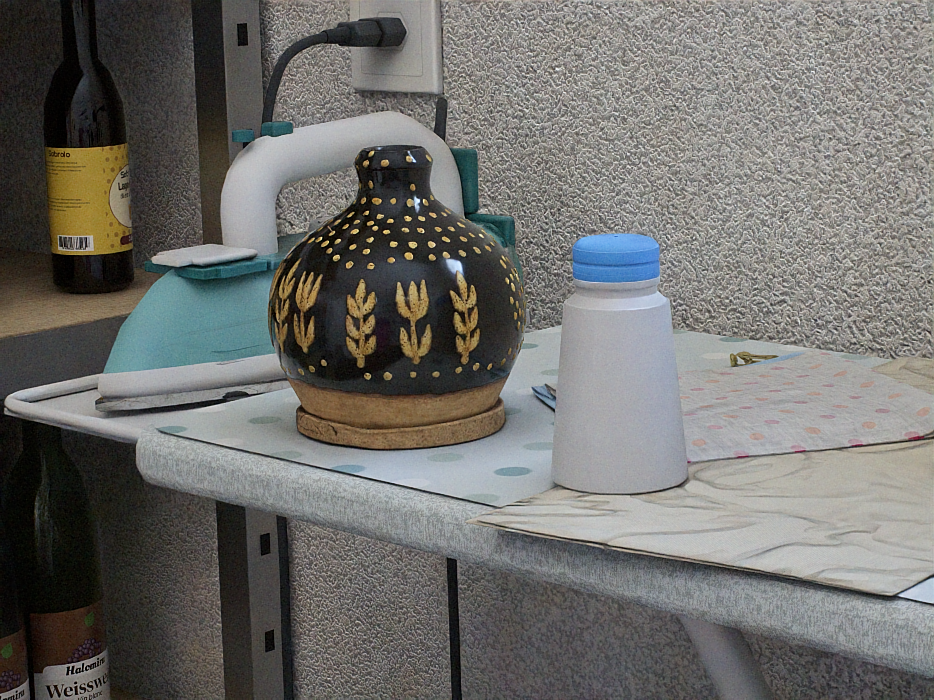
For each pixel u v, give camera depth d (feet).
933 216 4.302
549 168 4.948
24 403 4.165
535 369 4.207
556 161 4.931
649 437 3.286
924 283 4.339
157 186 5.888
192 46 5.704
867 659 2.851
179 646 6.136
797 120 4.480
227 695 5.757
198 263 4.181
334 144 4.407
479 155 5.085
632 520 3.160
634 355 3.268
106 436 4.038
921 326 4.359
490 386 3.672
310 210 5.499
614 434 3.278
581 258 3.287
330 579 5.665
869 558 2.956
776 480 3.359
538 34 4.909
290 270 3.646
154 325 4.156
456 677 5.131
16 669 5.480
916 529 3.088
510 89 4.990
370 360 3.561
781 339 4.592
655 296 3.303
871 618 2.830
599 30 4.790
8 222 6.368
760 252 4.593
